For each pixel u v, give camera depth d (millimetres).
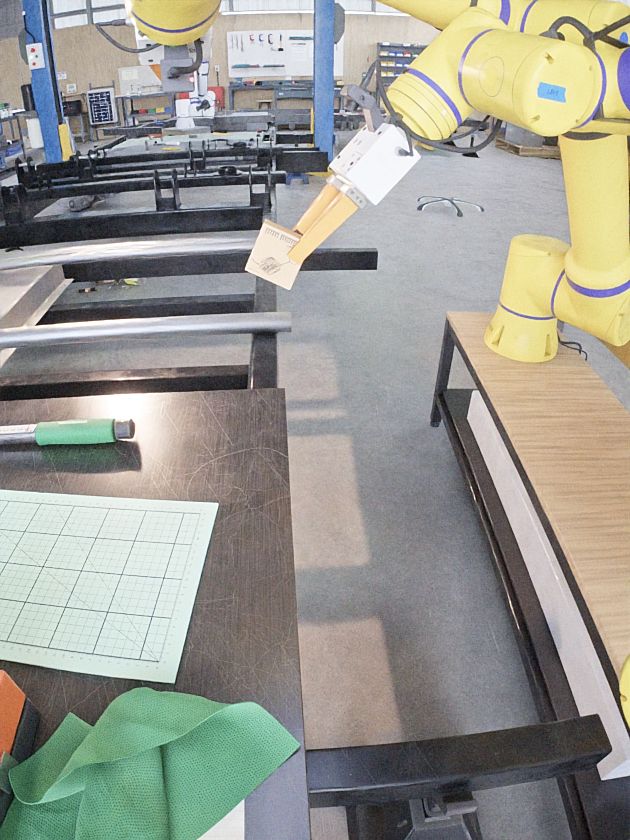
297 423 1758
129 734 395
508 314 1261
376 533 1363
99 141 9835
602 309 1029
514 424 1058
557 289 1117
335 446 1658
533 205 4609
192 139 4097
